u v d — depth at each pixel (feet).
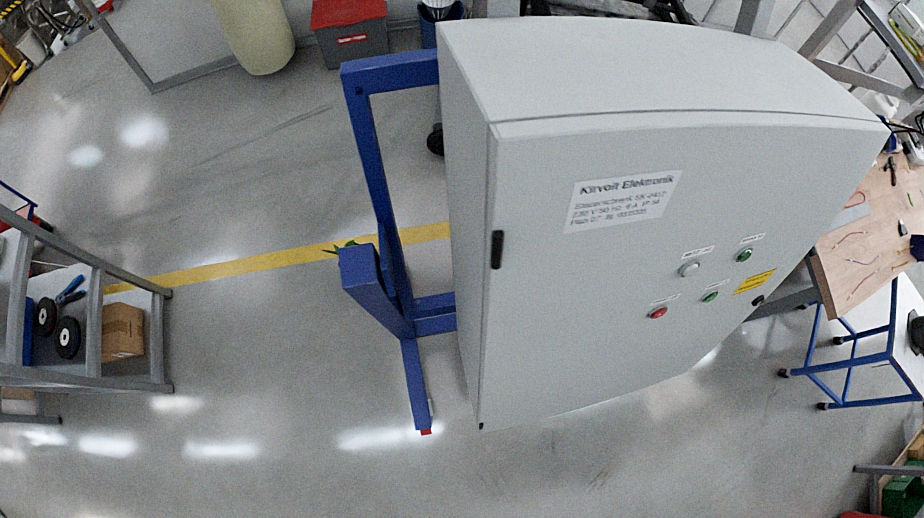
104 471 3.855
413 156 5.953
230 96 6.380
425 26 6.152
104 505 3.623
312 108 6.265
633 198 0.911
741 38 1.305
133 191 5.614
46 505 3.290
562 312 1.330
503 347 1.462
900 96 2.685
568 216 0.917
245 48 5.317
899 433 4.209
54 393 4.157
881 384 4.680
